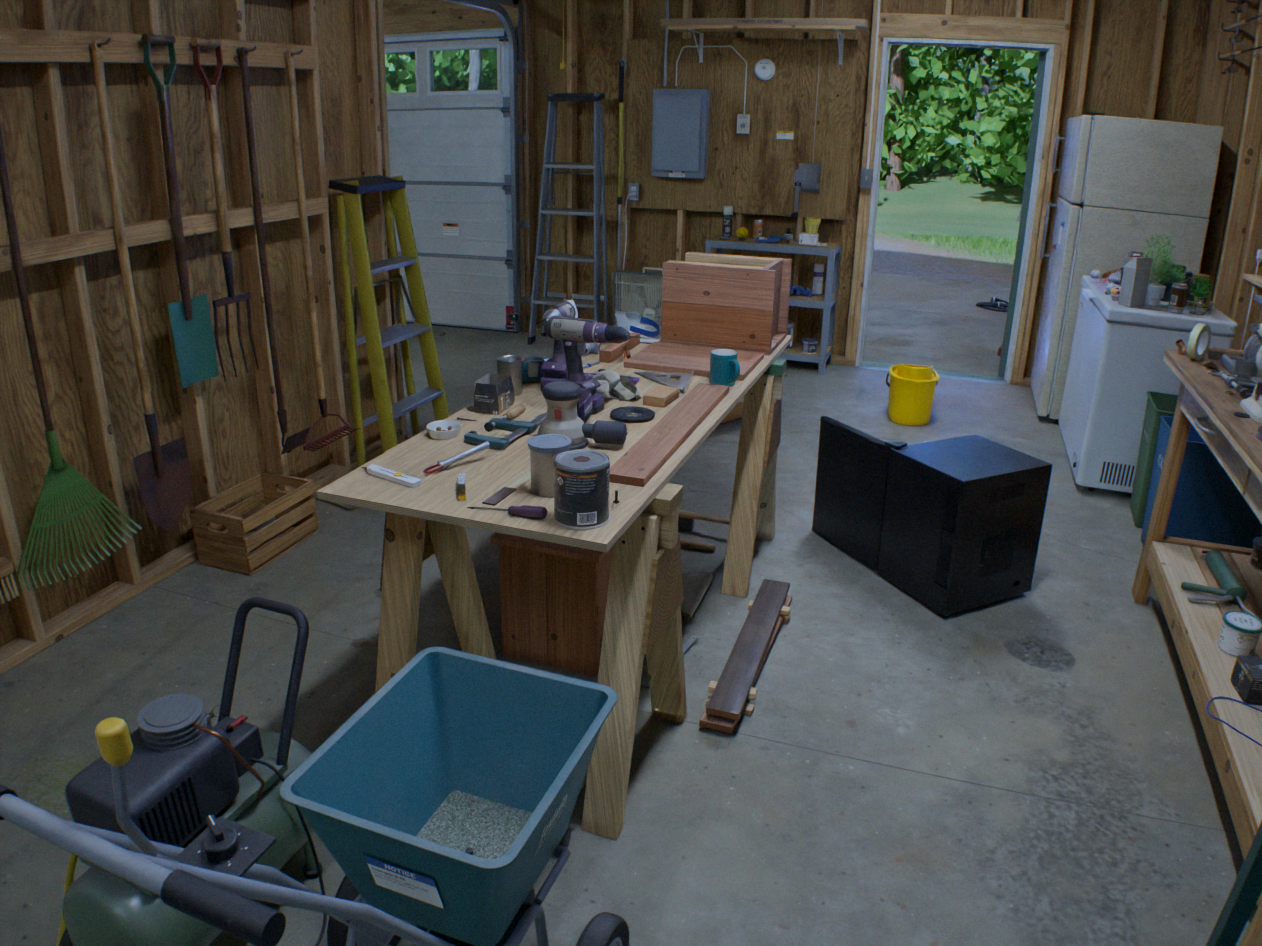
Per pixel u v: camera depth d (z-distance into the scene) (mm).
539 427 2126
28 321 2357
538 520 1737
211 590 3018
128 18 2647
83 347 2654
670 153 5755
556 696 1552
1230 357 2217
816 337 6066
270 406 3523
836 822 2048
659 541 1957
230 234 3256
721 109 5664
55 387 2648
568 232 6339
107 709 2373
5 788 761
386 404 3822
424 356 4161
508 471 1973
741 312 2955
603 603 2569
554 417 2090
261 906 660
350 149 3832
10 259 2294
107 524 2728
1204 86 4647
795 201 5569
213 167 2919
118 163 2729
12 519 2473
